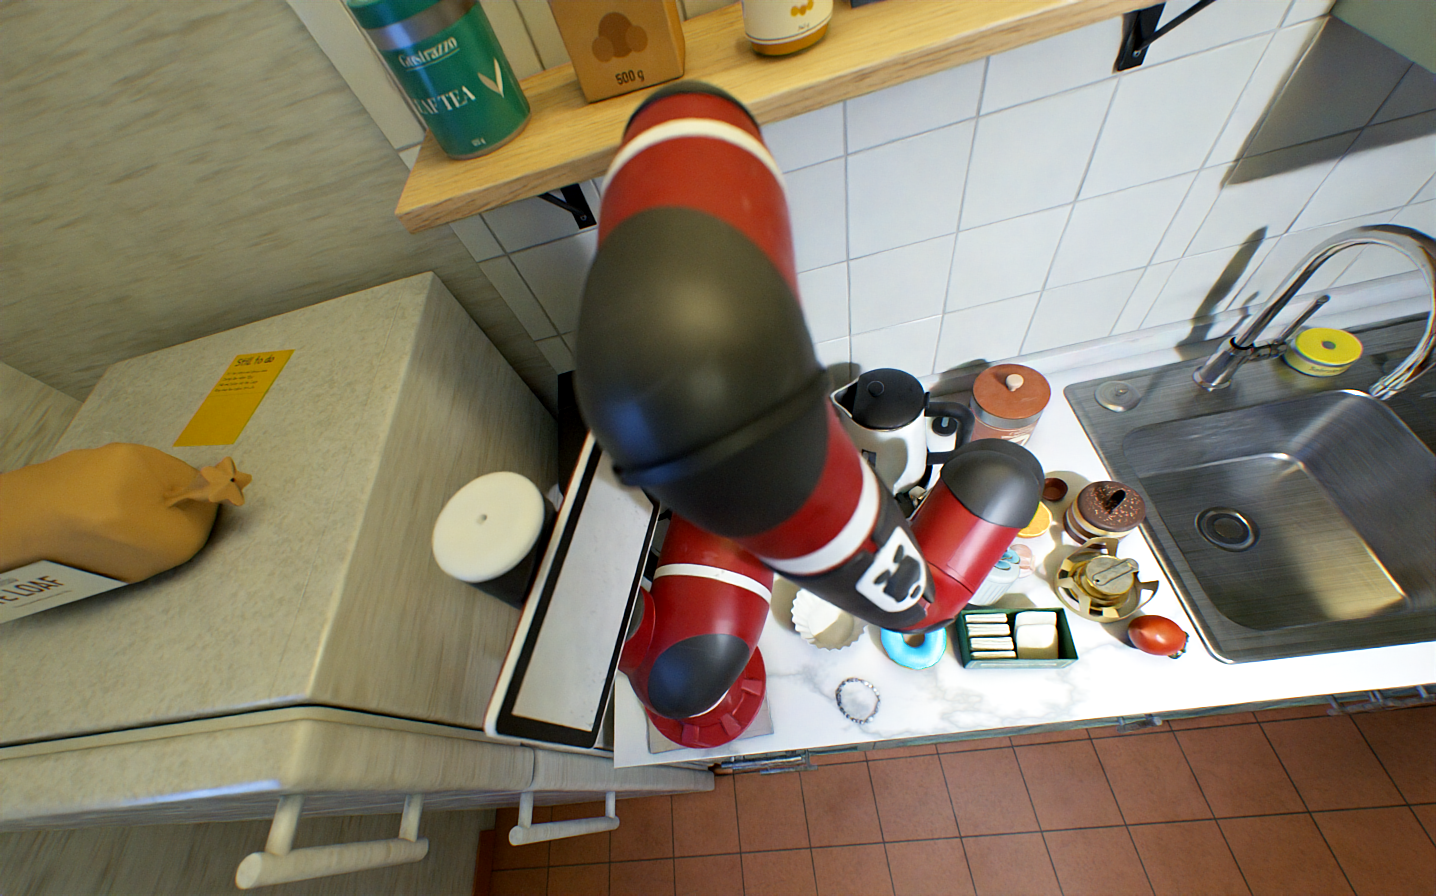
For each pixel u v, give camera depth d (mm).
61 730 468
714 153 240
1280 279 871
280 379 657
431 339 666
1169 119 641
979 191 701
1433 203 769
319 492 537
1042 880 1334
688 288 191
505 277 757
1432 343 595
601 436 214
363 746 463
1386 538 859
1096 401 951
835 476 255
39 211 638
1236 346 877
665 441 198
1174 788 1357
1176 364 948
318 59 533
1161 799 1353
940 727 769
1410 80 624
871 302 847
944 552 500
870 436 809
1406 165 715
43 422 857
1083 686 751
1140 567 807
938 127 629
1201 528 961
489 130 466
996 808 1425
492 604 684
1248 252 819
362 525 508
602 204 266
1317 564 892
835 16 447
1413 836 1217
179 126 574
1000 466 496
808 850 1481
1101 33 560
